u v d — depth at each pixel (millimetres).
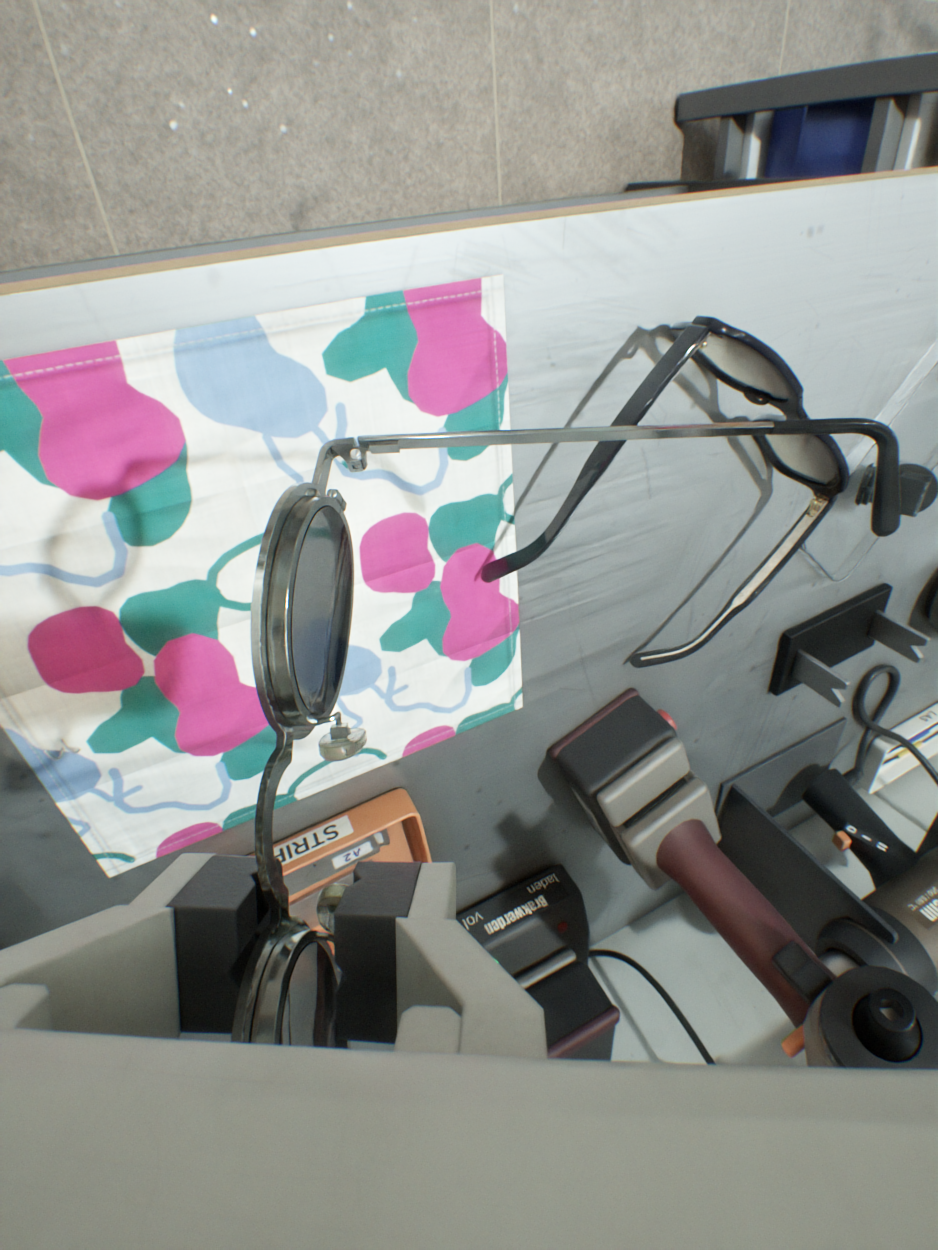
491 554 299
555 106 1007
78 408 196
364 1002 80
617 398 288
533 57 959
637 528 335
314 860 318
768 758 545
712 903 359
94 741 255
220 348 206
